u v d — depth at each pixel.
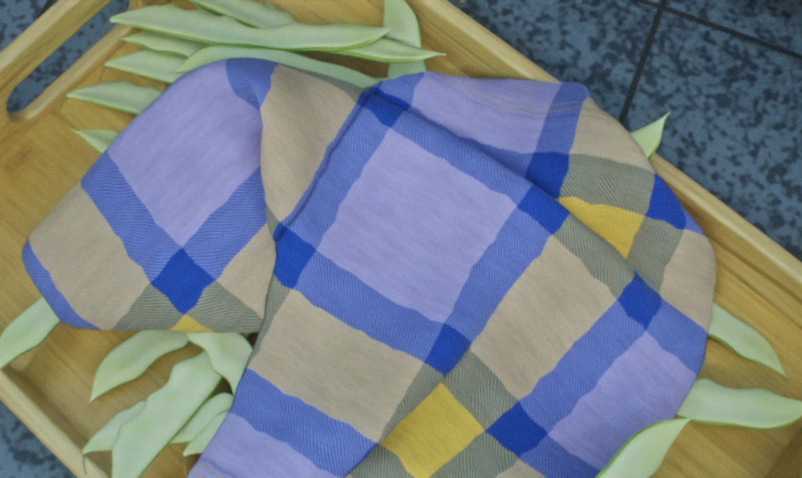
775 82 0.612
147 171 0.490
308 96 0.491
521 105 0.545
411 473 0.476
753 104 0.606
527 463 0.484
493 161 0.512
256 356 0.490
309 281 0.492
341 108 0.502
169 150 0.487
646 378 0.510
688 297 0.520
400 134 0.513
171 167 0.487
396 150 0.513
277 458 0.463
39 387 0.536
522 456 0.487
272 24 0.582
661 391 0.509
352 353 0.486
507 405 0.498
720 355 0.540
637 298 0.501
